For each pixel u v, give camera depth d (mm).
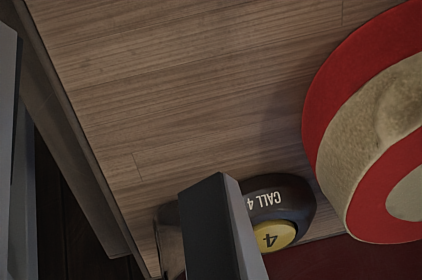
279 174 434
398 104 313
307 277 895
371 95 324
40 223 1088
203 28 324
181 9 312
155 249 487
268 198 423
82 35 313
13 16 330
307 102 377
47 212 1100
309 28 338
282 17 329
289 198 428
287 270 907
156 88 352
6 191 88
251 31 332
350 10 334
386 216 380
